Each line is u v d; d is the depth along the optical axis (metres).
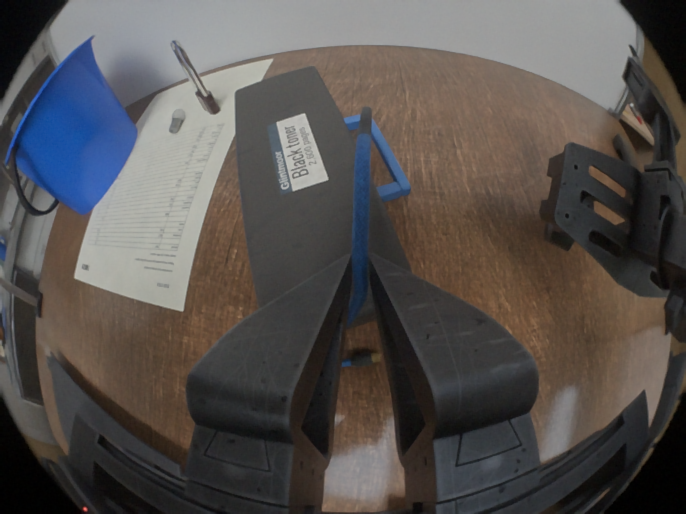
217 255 0.240
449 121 0.272
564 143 0.250
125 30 0.220
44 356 0.212
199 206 0.264
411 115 0.279
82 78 0.155
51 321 0.239
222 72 0.380
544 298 0.190
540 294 0.192
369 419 0.176
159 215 0.270
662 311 0.129
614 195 0.073
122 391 0.193
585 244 0.086
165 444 0.171
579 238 0.087
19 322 0.264
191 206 0.266
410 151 0.259
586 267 0.191
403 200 0.240
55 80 0.092
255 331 0.051
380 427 0.172
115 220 0.282
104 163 0.279
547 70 0.292
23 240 0.355
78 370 0.203
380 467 0.158
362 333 0.202
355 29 0.327
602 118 0.271
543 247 0.207
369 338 0.200
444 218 0.229
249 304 0.220
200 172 0.284
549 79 0.310
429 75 0.310
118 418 0.179
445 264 0.214
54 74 0.079
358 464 0.161
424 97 0.291
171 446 0.170
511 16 0.221
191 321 0.219
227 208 0.258
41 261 0.480
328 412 0.064
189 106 0.351
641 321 0.145
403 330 0.051
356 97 0.300
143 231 0.265
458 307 0.055
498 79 0.304
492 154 0.250
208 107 0.310
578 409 0.139
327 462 0.059
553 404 0.151
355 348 0.198
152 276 0.241
